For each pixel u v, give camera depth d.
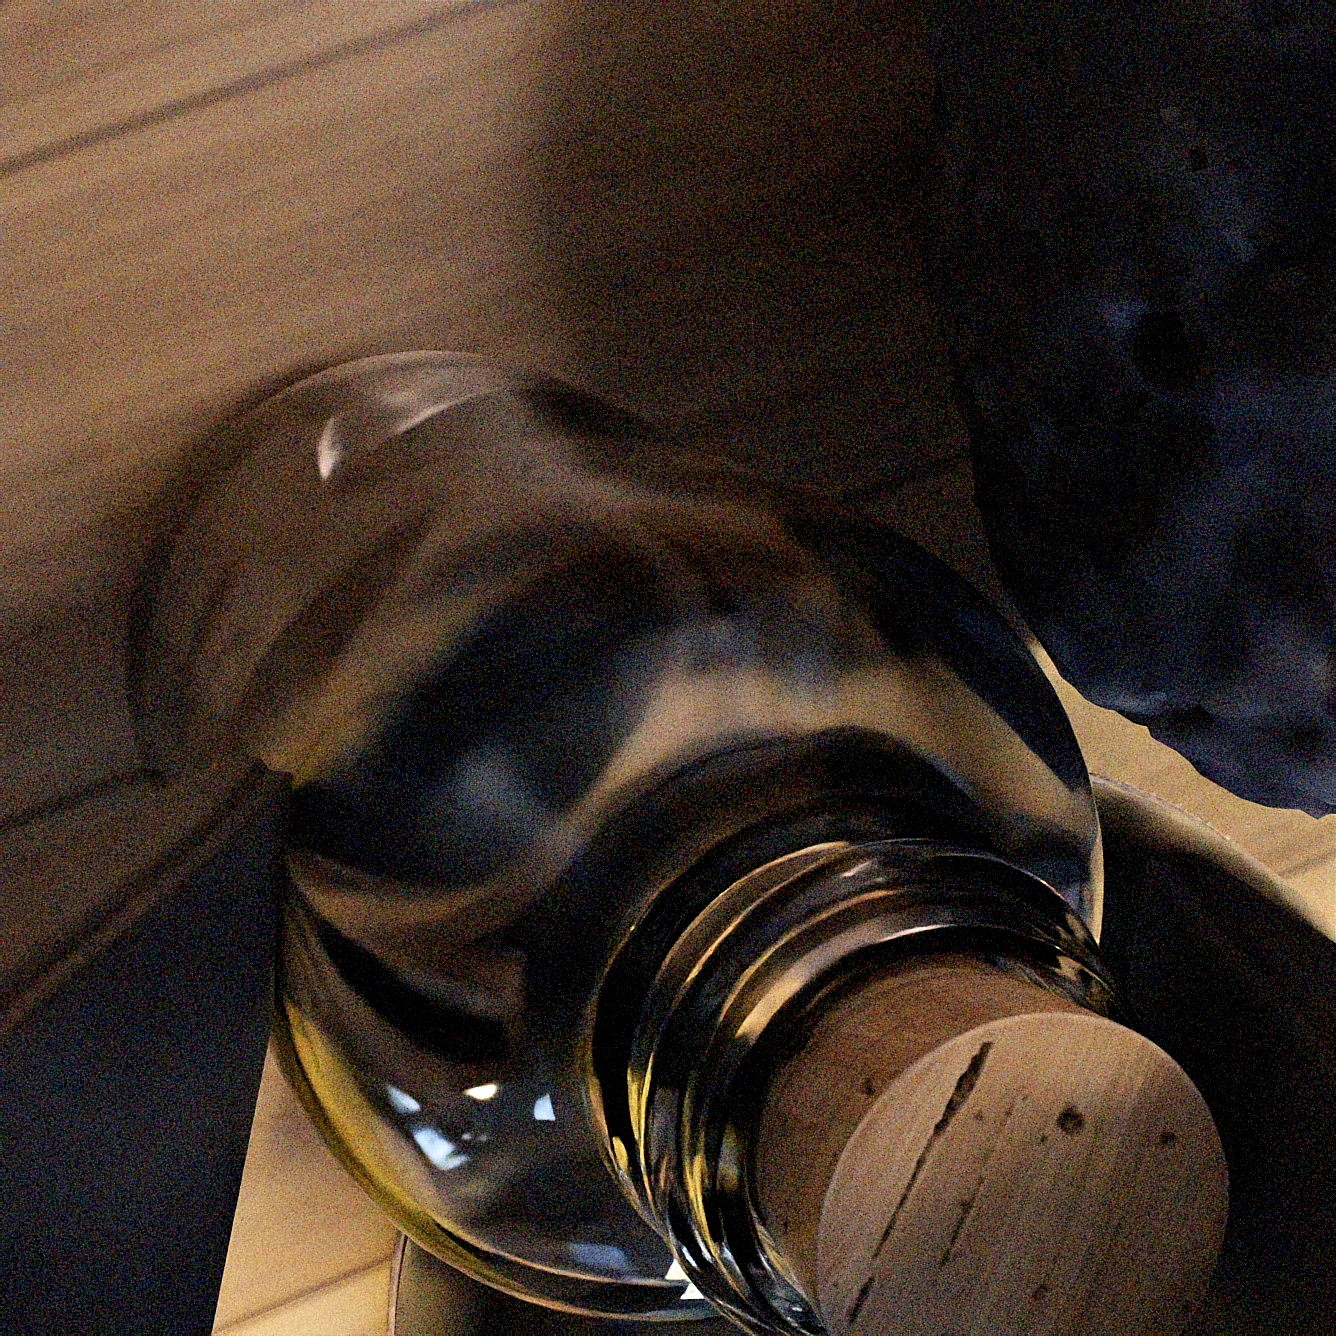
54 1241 0.087
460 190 0.183
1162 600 0.148
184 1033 0.102
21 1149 0.082
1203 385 0.135
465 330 0.185
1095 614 0.153
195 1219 0.107
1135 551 0.147
